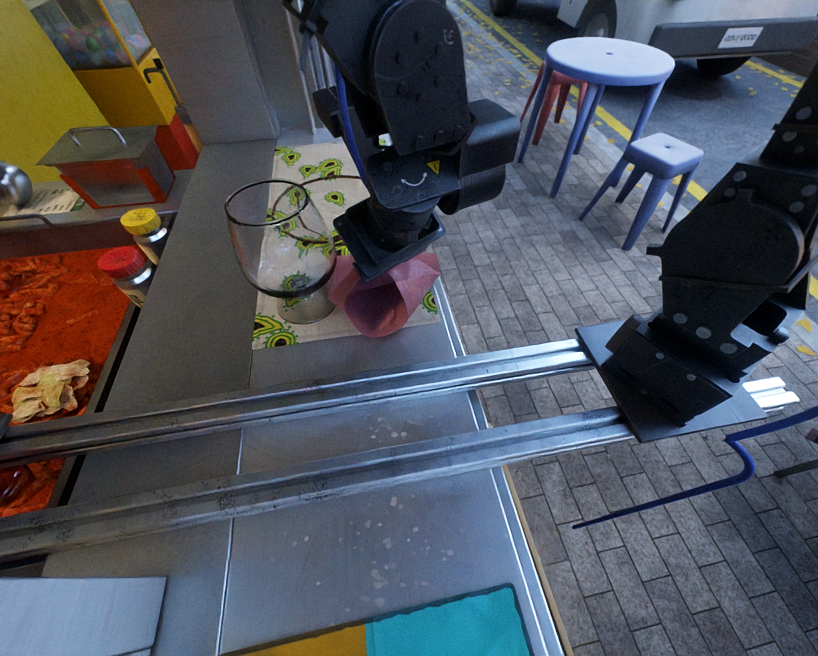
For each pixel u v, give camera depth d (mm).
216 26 572
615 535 1099
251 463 328
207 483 289
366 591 271
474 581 275
